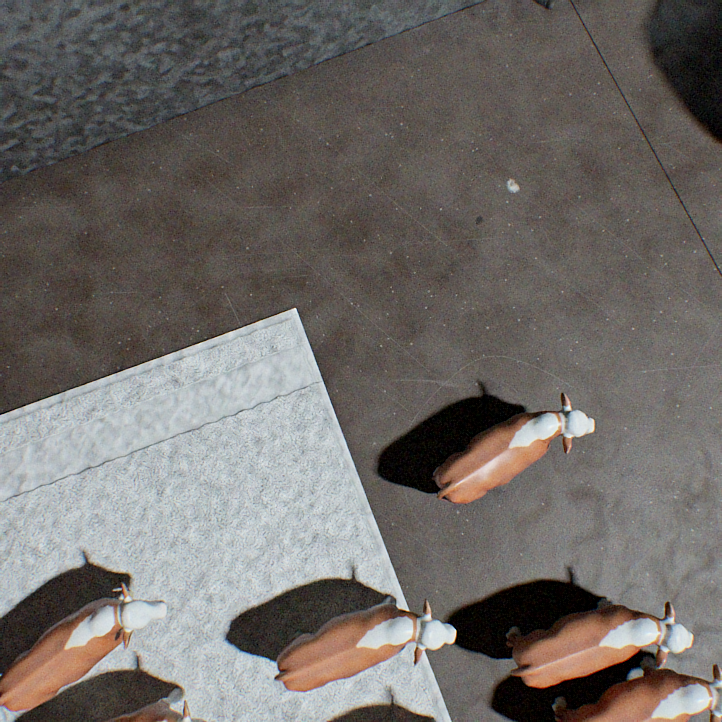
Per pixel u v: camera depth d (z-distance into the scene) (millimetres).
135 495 607
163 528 602
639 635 513
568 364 633
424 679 576
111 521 603
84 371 634
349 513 604
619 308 644
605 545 601
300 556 596
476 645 585
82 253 657
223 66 646
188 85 651
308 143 679
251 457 614
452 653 583
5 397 630
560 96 688
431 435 621
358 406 626
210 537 600
